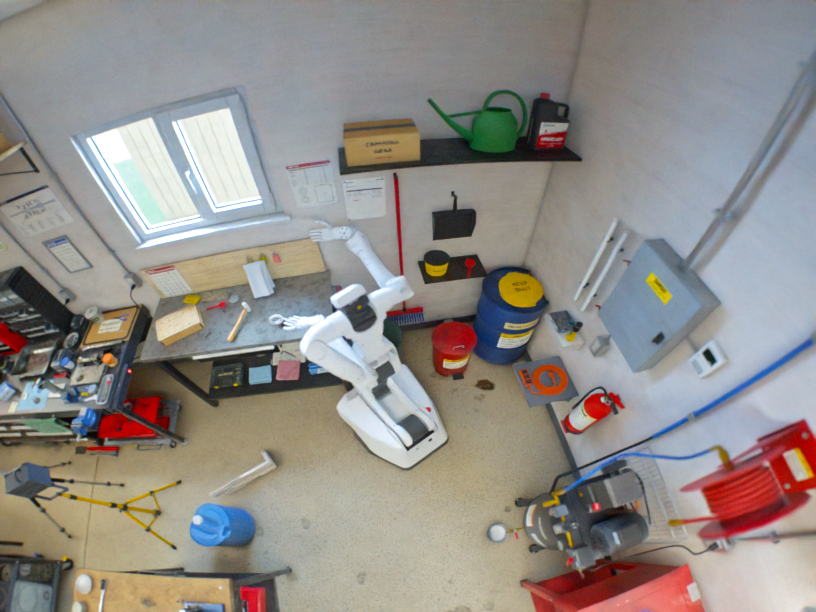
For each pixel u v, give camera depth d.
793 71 0.462
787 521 0.623
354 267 2.191
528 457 2.179
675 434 1.159
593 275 1.626
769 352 0.736
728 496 0.575
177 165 1.396
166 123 1.194
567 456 2.146
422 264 2.221
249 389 2.370
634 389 1.420
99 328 1.903
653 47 0.832
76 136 1.098
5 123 0.883
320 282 2.081
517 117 1.487
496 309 2.173
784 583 0.579
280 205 1.740
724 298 0.887
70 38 0.748
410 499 2.023
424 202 1.859
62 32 0.718
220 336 1.823
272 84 1.173
